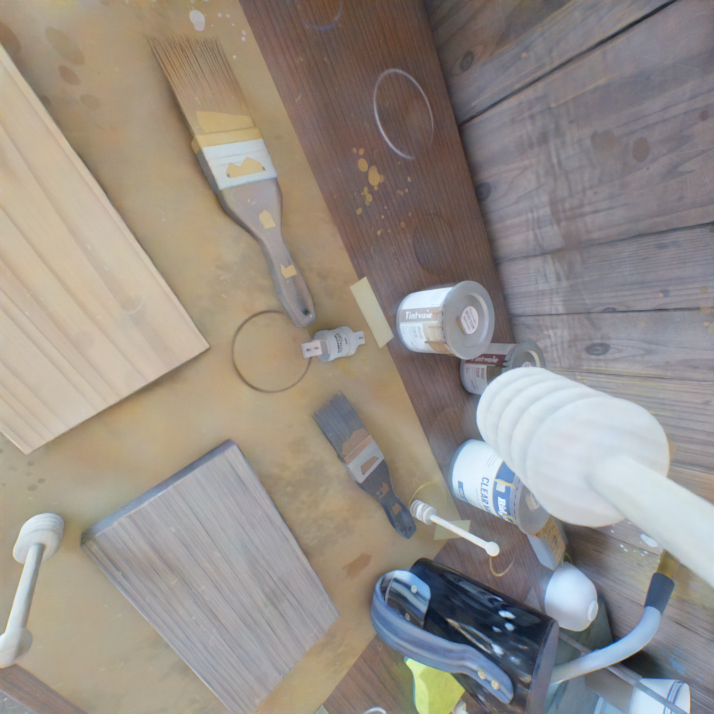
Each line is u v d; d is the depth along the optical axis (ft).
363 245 1.174
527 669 1.002
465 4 1.219
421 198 1.321
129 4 0.758
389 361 1.275
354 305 1.166
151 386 0.828
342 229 1.120
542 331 1.696
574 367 1.680
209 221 0.882
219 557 0.892
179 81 0.790
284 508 1.058
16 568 0.707
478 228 1.541
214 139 0.829
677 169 1.073
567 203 1.329
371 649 1.314
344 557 1.208
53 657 0.751
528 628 1.075
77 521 0.761
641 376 1.492
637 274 1.294
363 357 1.202
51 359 0.674
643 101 1.046
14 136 0.625
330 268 1.101
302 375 1.066
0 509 0.687
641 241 1.233
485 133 1.398
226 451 0.885
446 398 1.484
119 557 0.762
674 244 1.174
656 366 1.420
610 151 1.157
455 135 1.413
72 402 0.697
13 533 0.701
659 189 1.126
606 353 1.535
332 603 1.116
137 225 0.792
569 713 2.195
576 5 1.036
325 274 1.092
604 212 1.263
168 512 0.814
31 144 0.639
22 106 0.629
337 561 1.191
